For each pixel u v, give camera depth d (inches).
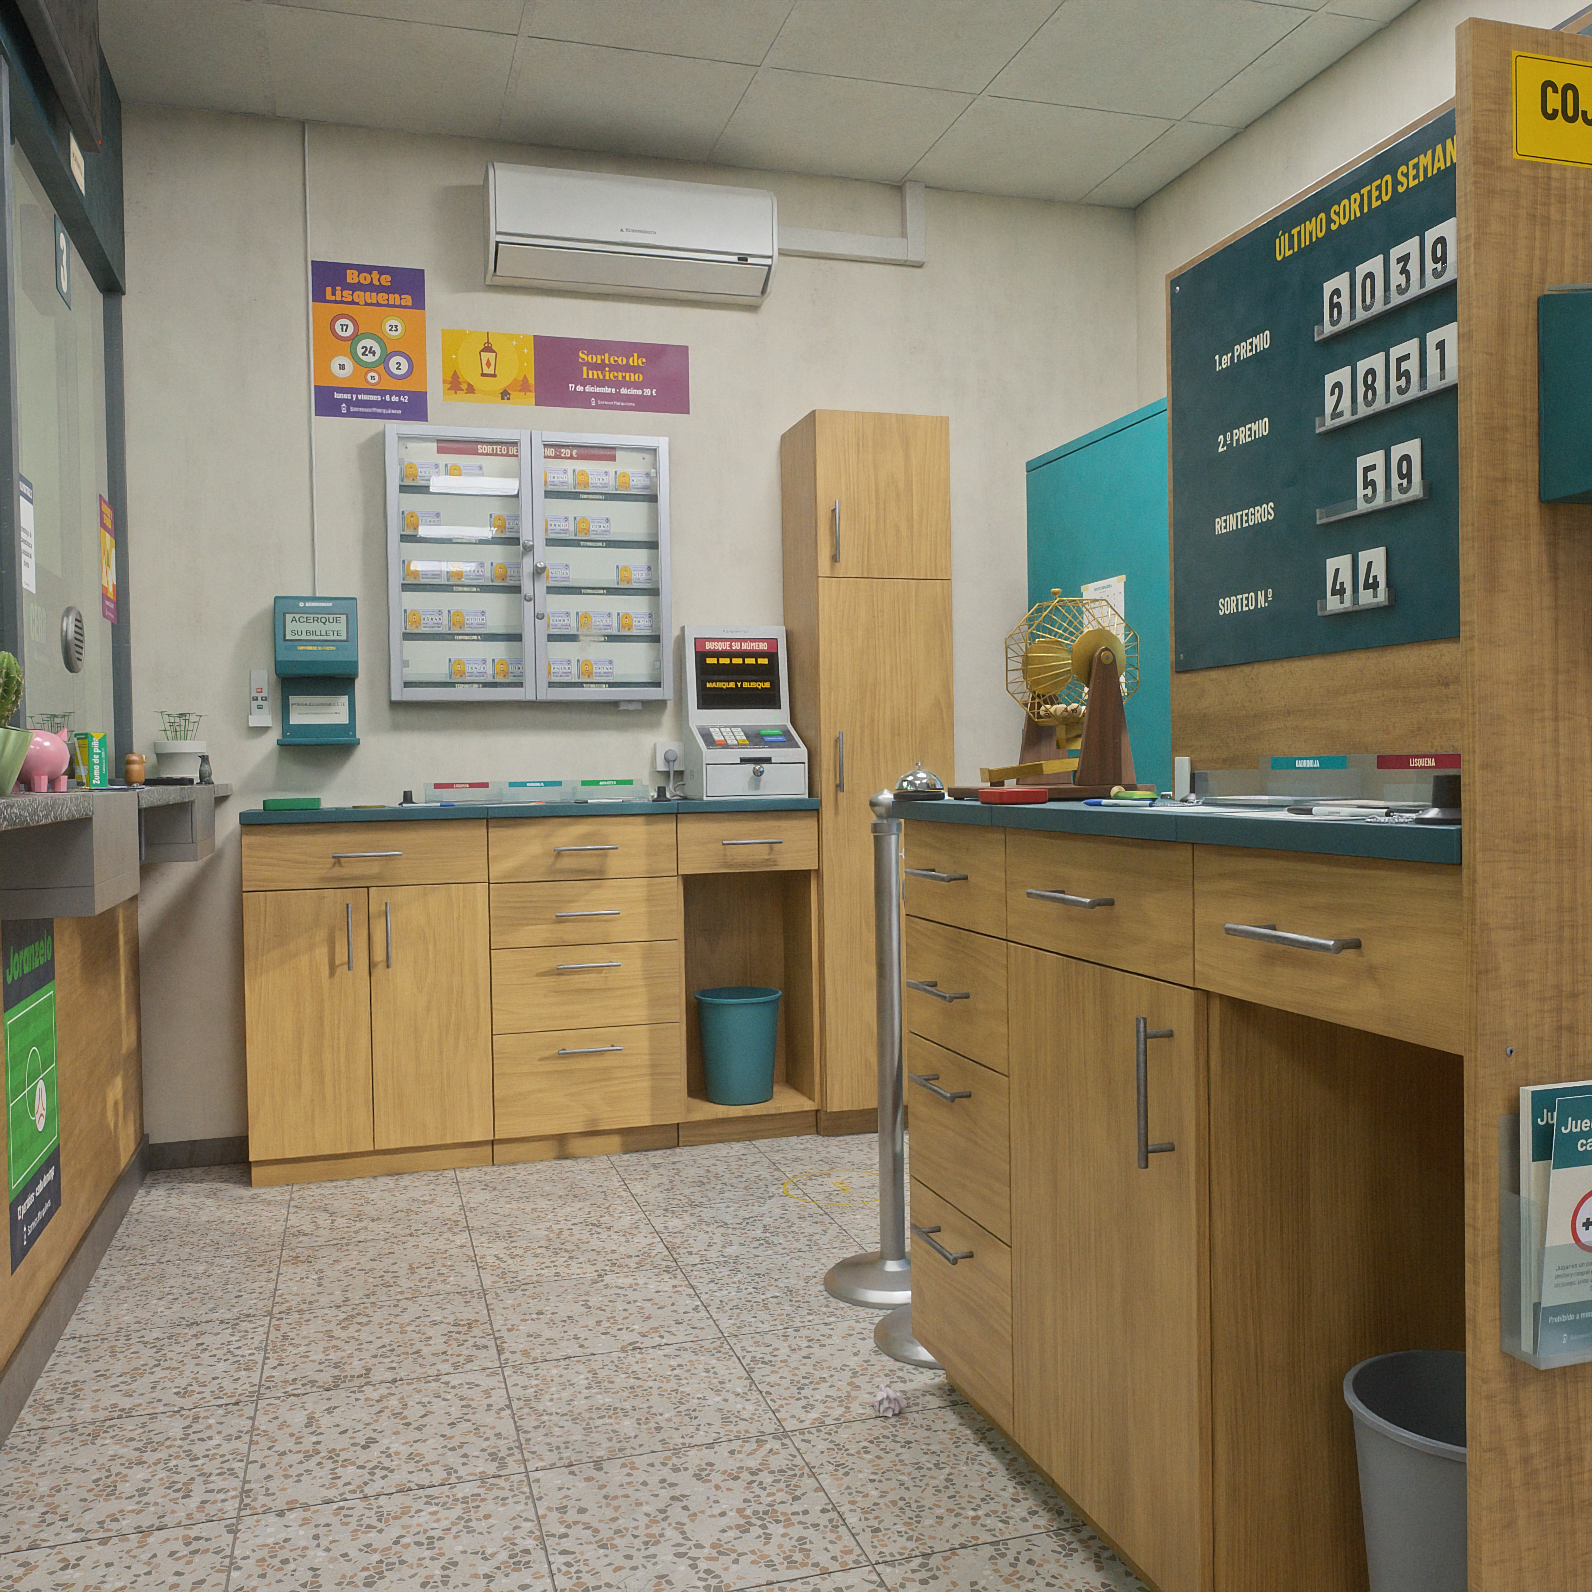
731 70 144.73
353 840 144.60
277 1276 118.92
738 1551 75.82
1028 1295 78.68
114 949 135.86
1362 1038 63.98
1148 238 180.27
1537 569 46.01
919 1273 94.26
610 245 156.90
